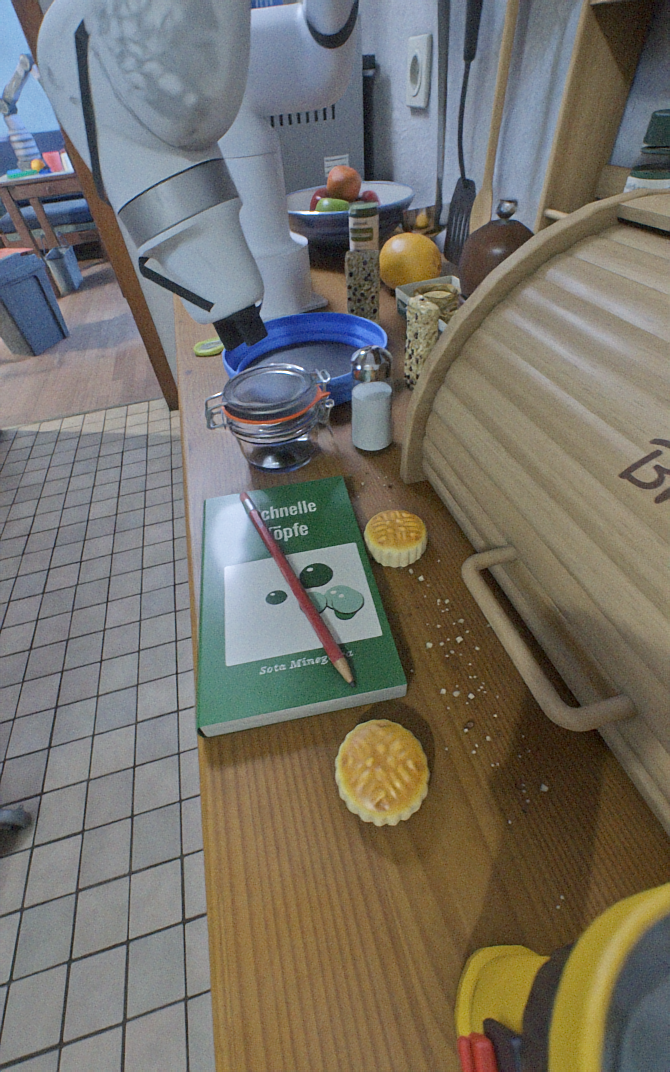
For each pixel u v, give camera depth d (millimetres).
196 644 275
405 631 269
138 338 2848
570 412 212
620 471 188
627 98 406
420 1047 156
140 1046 743
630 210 243
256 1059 157
